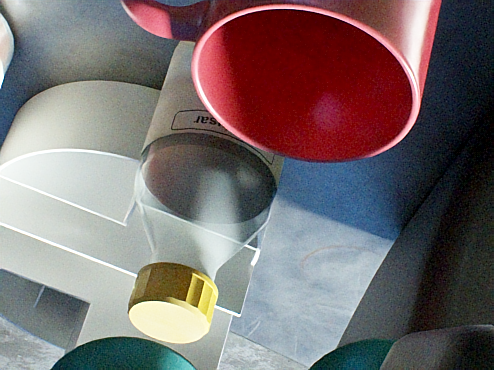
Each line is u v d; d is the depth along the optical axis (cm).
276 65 51.1
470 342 9.9
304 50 52.0
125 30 60.2
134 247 65.7
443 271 49.4
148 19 46.8
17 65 63.9
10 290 68.7
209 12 45.4
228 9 44.0
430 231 53.7
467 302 48.5
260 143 48.8
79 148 60.6
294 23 52.6
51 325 69.7
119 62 62.0
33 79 64.4
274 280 73.6
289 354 79.6
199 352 65.6
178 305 49.7
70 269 65.5
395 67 49.9
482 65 56.9
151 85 62.8
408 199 65.3
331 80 51.2
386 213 66.6
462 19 55.1
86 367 24.5
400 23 44.0
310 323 76.3
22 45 62.6
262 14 51.8
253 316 77.1
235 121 48.6
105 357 24.4
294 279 73.1
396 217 66.6
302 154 48.9
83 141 60.9
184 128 53.1
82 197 64.5
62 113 62.6
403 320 49.4
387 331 51.8
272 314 76.5
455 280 49.1
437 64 57.5
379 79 50.2
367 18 43.0
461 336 10.0
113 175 65.8
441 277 49.2
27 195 65.2
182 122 53.3
